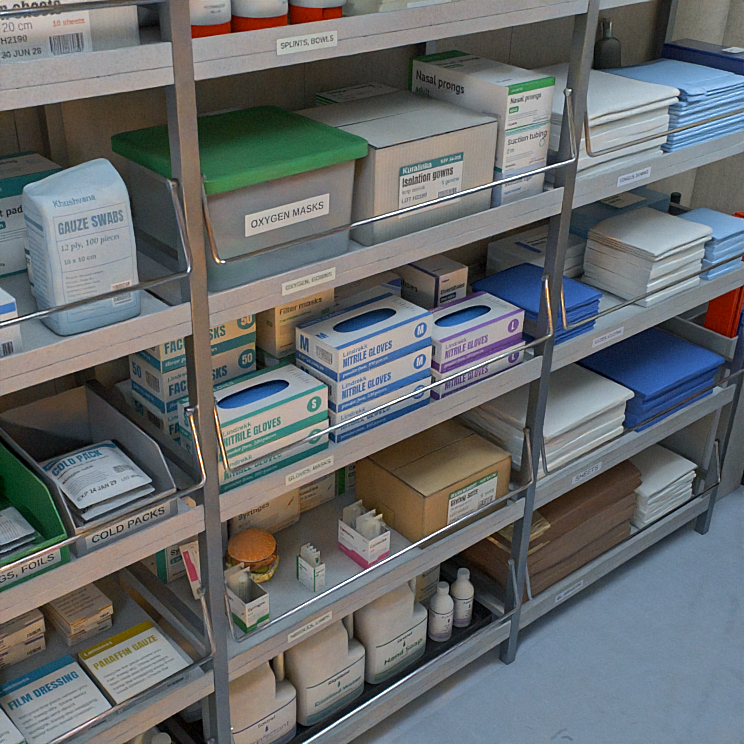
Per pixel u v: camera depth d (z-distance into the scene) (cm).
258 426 186.3
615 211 276.4
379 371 201.8
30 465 174.5
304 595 220.9
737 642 284.3
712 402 292.2
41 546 164.1
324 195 176.2
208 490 178.4
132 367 197.9
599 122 214.1
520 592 263.6
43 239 148.6
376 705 241.6
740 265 280.6
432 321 218.3
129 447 187.1
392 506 238.1
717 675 273.7
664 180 314.9
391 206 186.0
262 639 209.6
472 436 248.8
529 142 202.5
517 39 250.0
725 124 248.4
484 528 241.2
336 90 214.8
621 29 273.7
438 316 220.4
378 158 179.5
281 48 153.1
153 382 193.3
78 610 207.3
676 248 255.5
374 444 203.0
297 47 154.8
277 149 172.7
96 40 138.7
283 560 230.5
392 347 201.8
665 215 269.6
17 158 175.3
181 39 142.0
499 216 200.4
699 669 275.3
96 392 200.4
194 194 152.9
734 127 252.0
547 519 270.9
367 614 240.3
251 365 203.2
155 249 164.4
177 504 184.2
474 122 192.1
